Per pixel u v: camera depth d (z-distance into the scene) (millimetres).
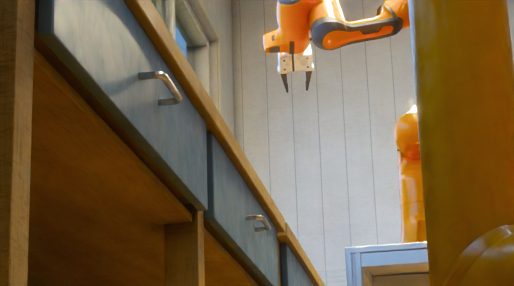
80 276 2367
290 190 5894
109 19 1391
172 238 1925
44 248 2090
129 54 1476
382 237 5749
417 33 906
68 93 1298
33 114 1358
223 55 5855
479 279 808
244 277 2438
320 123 5971
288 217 5855
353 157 5891
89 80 1305
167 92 1683
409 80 5960
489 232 830
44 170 1592
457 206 843
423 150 883
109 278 2399
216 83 5641
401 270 3195
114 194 1731
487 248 821
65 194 1722
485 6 888
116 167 1589
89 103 1417
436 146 867
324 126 5963
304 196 5873
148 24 1561
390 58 6011
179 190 1838
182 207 1858
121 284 2472
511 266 784
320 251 5778
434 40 887
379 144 5888
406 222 3085
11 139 1085
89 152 1516
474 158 849
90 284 2460
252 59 6134
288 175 5918
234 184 2215
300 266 3230
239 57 6149
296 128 5984
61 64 1286
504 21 898
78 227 1936
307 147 5945
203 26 5537
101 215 1858
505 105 869
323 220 5821
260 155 5973
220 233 2098
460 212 841
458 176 848
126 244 2079
